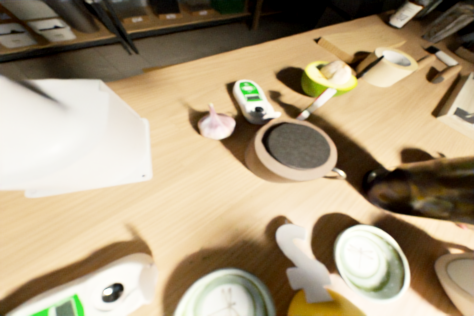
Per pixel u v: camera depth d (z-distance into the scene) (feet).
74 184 0.418
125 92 0.740
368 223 0.637
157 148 0.637
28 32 3.324
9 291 0.397
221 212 0.565
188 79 0.848
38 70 3.875
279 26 7.057
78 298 0.366
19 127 0.275
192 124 0.718
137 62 4.555
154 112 0.715
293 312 0.409
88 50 4.455
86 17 3.675
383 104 1.037
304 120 0.848
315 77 0.781
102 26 4.171
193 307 0.415
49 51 3.598
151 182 0.573
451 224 0.699
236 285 0.455
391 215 0.671
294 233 0.518
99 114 0.409
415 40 1.672
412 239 0.637
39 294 0.403
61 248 0.450
